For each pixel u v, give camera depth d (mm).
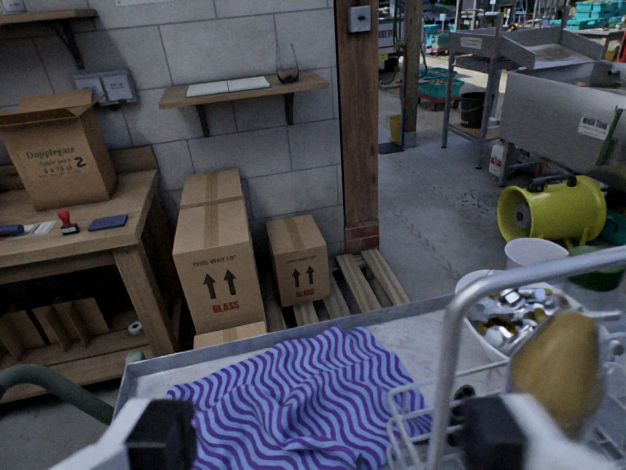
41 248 1204
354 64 1739
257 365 607
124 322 1816
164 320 1483
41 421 1606
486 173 3366
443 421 247
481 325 539
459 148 3944
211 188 1628
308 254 1747
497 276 200
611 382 533
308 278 1812
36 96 1481
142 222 1354
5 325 1614
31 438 1543
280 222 1958
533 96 2542
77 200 1454
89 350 1680
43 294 1955
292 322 1985
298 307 1853
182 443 93
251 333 1307
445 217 2773
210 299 1315
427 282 2171
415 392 543
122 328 1784
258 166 1874
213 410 512
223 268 1267
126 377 581
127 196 1498
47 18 1222
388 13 14015
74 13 1231
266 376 583
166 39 1544
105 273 1972
